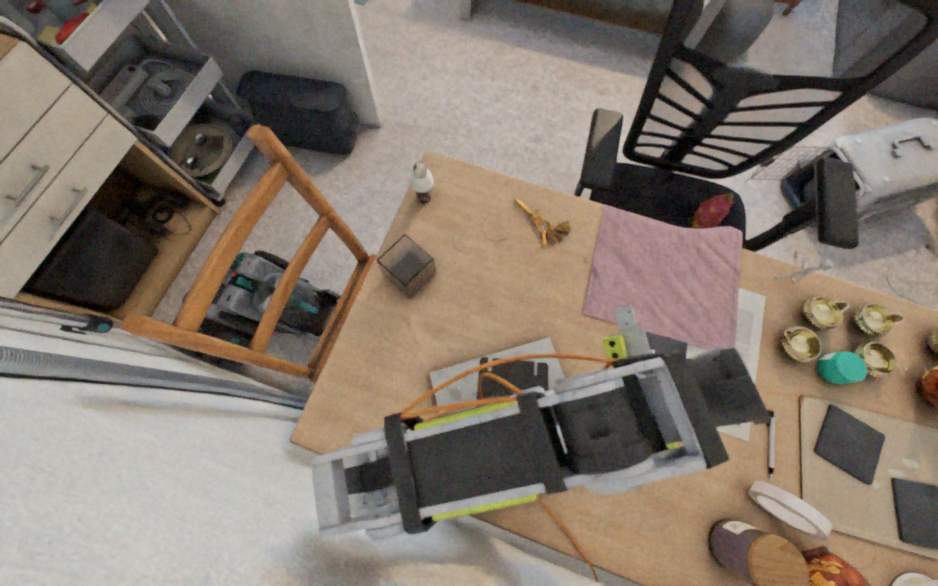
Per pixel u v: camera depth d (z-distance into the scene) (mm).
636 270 770
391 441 304
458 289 753
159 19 1420
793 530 629
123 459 408
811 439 670
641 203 1142
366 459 362
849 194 907
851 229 877
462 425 293
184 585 258
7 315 774
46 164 982
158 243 1498
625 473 249
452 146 1758
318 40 1386
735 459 662
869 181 1387
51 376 571
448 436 296
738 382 278
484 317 736
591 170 918
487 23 2009
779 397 696
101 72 1289
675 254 781
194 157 1571
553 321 735
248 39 1435
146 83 1347
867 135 1445
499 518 628
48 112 952
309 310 1327
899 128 1456
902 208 1688
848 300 758
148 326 538
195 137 1597
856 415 684
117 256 1326
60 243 1157
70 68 1250
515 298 749
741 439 672
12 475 307
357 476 354
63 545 252
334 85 1480
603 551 615
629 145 1151
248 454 582
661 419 309
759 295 757
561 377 684
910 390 704
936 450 667
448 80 1882
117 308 1405
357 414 676
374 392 689
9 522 255
